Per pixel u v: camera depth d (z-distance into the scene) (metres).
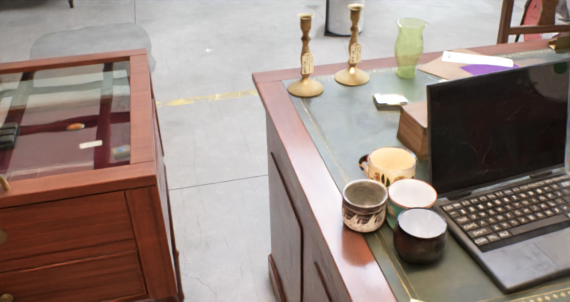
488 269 0.871
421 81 1.461
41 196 0.877
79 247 0.956
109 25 3.999
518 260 0.883
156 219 0.958
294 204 1.337
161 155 1.386
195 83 3.188
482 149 1.008
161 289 1.053
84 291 1.014
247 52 3.556
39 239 0.924
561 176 1.068
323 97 1.392
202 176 2.418
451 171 0.998
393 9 4.212
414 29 3.859
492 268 0.869
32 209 0.888
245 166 2.478
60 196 0.885
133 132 1.018
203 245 2.051
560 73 1.018
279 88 1.437
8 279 0.956
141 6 4.347
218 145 2.627
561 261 0.879
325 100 1.379
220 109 2.924
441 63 1.547
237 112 2.894
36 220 0.901
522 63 1.538
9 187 0.873
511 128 1.016
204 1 4.430
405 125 1.174
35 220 0.901
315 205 1.031
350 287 0.860
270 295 1.844
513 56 1.590
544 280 0.856
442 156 0.982
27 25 4.023
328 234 0.963
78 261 0.968
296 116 1.312
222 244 2.054
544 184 1.047
